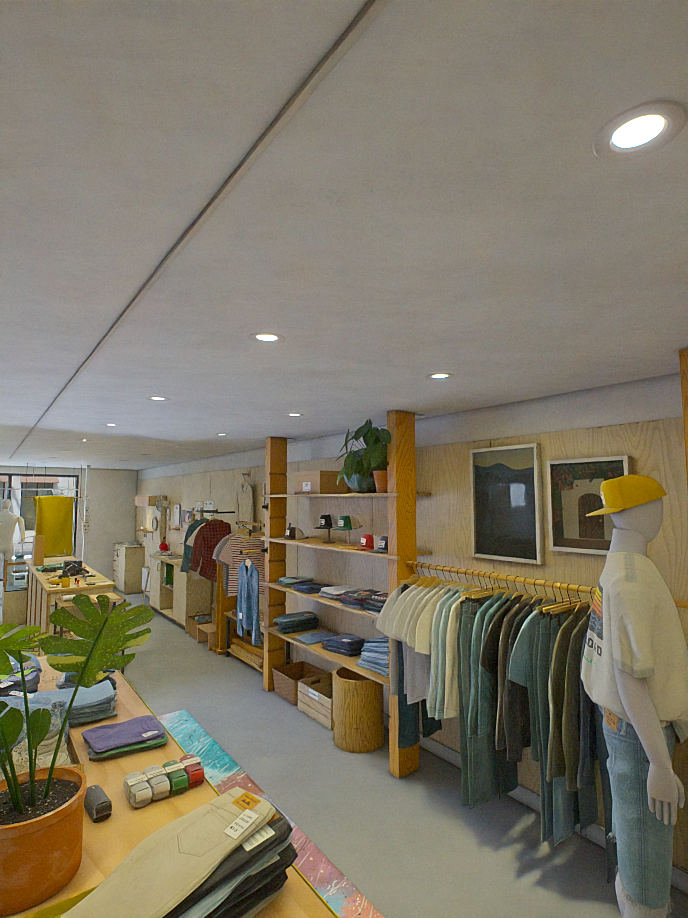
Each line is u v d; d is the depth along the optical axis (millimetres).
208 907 1148
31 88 711
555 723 2116
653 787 1433
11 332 1768
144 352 2019
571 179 921
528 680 2344
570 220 1059
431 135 809
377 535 4075
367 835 2610
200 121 778
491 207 1012
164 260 1227
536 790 2830
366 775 3182
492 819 2737
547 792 2250
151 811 1674
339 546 3900
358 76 695
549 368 2278
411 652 2993
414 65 677
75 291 1419
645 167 886
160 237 1127
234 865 1227
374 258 1229
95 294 1441
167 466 8787
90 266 1266
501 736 2357
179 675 4988
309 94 710
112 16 604
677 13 600
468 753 2589
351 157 862
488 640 2438
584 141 822
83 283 1367
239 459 6347
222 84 707
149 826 1597
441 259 1235
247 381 2527
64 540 8565
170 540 8416
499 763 2691
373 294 1448
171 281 1357
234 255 1212
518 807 2842
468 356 2085
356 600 3588
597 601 1721
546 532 2866
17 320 1648
